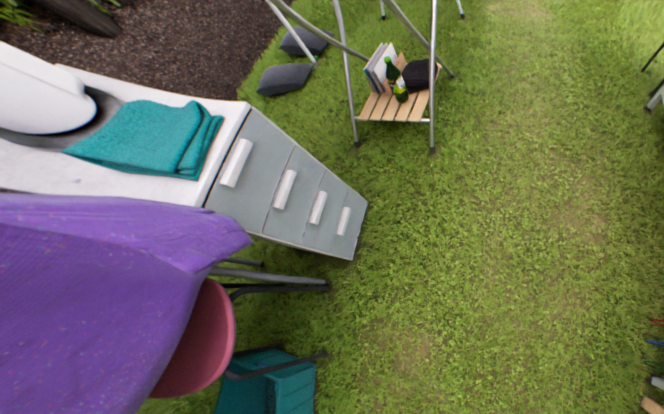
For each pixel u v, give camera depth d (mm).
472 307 840
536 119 980
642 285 833
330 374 809
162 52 1199
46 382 216
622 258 871
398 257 862
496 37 1124
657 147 967
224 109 320
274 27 1240
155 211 234
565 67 1067
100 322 227
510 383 785
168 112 298
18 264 193
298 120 1045
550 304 846
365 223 917
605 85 1019
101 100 314
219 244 281
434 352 819
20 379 209
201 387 387
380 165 962
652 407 692
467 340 829
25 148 305
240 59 1185
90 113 301
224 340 403
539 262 853
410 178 949
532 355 814
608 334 819
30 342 207
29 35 1194
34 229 188
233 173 325
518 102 1001
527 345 821
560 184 931
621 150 938
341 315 852
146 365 255
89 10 1168
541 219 905
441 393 795
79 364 224
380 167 963
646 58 1077
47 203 194
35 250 193
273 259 900
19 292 200
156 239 217
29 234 188
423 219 891
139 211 224
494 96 1019
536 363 806
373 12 1215
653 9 1206
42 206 192
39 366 212
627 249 860
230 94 1123
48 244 194
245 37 1228
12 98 275
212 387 791
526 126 987
